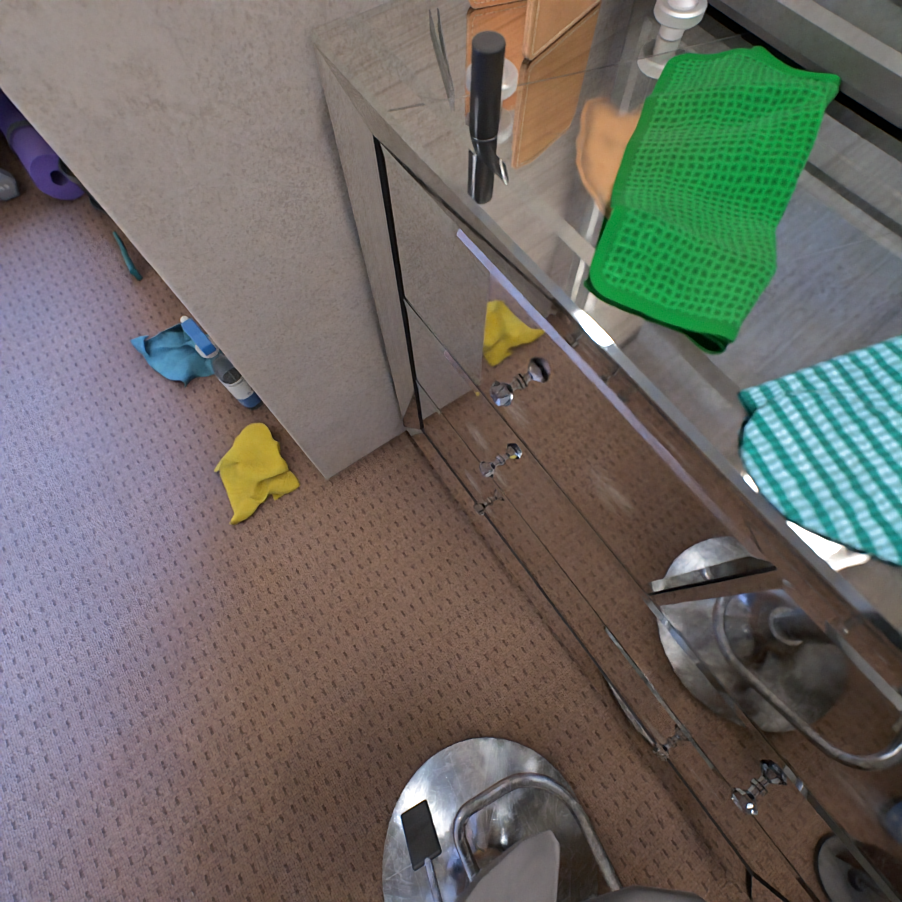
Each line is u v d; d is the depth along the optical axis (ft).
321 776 2.883
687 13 1.104
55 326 4.046
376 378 2.853
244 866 2.729
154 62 1.147
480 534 3.432
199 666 3.098
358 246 1.948
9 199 4.543
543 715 3.012
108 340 4.003
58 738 2.953
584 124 1.064
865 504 0.723
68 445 3.654
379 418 3.294
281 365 2.246
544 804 2.774
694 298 0.860
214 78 1.233
